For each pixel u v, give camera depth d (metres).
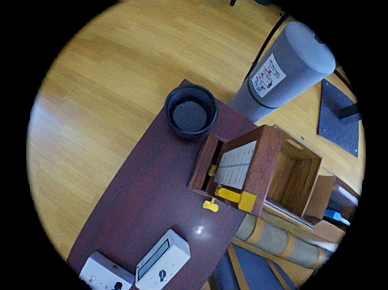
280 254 0.740
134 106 0.879
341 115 1.032
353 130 1.063
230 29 1.036
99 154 0.822
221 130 0.407
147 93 0.898
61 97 0.830
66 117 0.821
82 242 0.329
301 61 0.358
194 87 0.335
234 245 0.819
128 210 0.354
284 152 0.910
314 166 0.757
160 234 0.356
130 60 0.912
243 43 1.032
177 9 1.009
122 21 0.944
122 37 0.927
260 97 0.581
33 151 0.767
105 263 0.309
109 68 0.889
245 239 0.739
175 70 0.939
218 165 0.321
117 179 0.360
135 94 0.889
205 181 0.373
